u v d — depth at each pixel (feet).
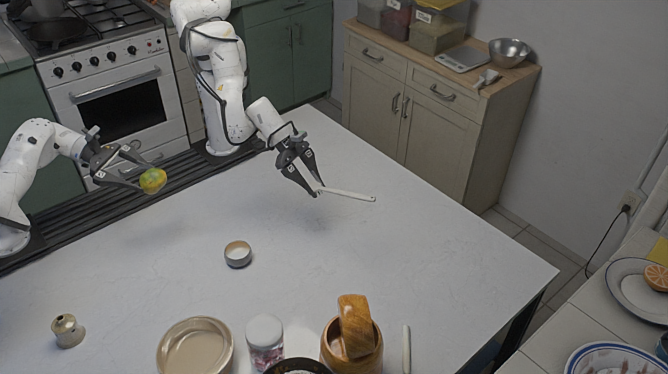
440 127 7.682
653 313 3.820
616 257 4.256
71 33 7.396
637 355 3.493
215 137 5.847
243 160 6.123
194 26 4.405
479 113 6.938
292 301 4.593
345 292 4.676
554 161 7.757
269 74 10.035
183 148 9.517
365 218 5.416
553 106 7.375
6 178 3.837
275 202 5.590
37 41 7.185
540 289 4.729
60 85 7.458
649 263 4.129
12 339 4.269
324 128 6.689
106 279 4.758
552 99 7.340
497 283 4.776
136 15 8.252
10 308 4.503
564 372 3.378
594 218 7.630
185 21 4.424
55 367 4.082
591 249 7.907
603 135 6.964
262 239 5.167
